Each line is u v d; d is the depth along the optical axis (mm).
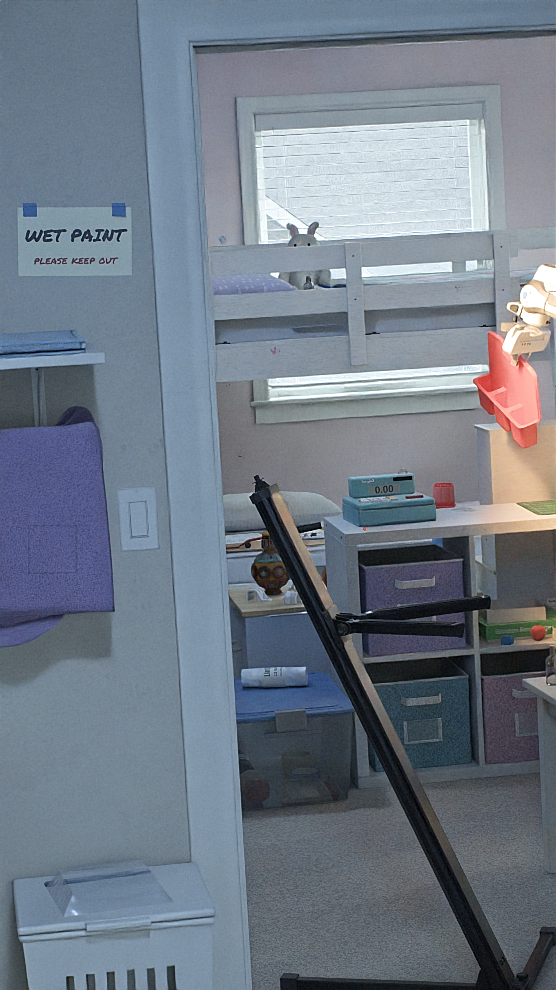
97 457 4027
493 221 10104
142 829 4250
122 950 3917
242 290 8780
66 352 3844
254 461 10083
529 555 7376
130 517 4174
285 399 10043
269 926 5675
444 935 5531
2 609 4022
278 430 10083
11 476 4003
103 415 4151
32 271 4101
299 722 6707
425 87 10001
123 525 4174
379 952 5434
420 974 5265
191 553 4189
